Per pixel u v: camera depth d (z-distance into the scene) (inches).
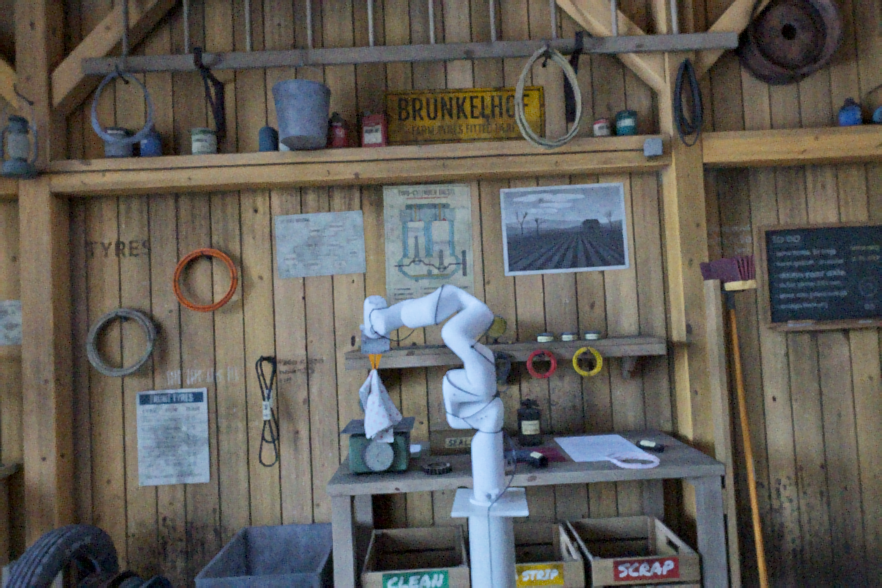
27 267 99.64
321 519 104.16
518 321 106.10
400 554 95.46
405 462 82.58
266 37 107.51
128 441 104.19
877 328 107.25
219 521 103.86
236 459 104.36
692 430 100.23
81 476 103.86
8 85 101.71
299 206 106.35
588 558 82.17
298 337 105.40
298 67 107.37
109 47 102.24
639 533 96.23
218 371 104.94
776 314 106.61
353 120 107.08
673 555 80.55
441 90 107.35
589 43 100.87
